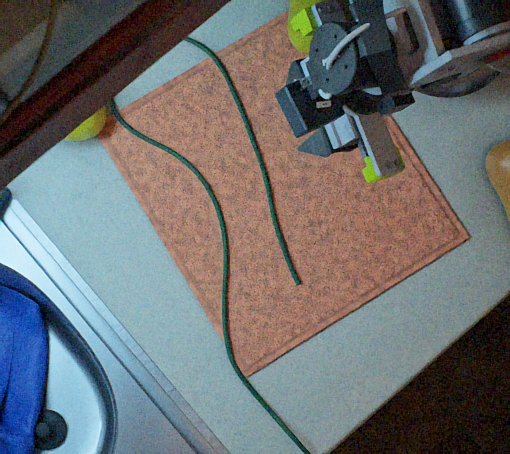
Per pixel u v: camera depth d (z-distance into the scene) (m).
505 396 2.140
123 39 0.666
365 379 1.302
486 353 2.152
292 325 1.308
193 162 1.337
